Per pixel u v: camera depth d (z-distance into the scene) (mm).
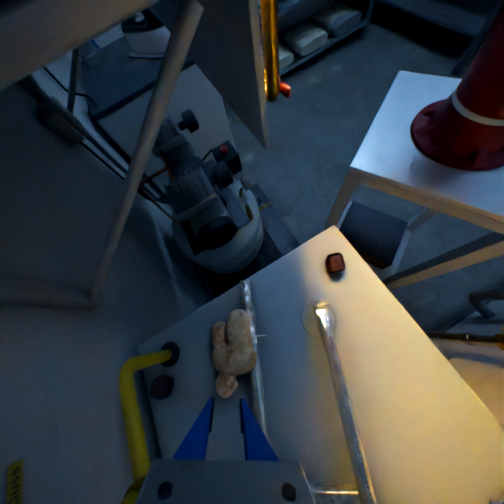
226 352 323
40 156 464
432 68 1706
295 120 1800
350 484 266
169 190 534
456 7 1615
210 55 276
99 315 391
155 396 347
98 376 329
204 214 543
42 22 108
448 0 1666
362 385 312
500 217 401
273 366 345
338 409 307
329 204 1429
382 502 263
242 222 720
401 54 1842
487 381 574
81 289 352
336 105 1768
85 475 251
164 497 80
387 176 478
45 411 247
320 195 1470
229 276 1145
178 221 823
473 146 429
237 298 400
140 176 222
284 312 373
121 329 425
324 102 1811
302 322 361
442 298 1090
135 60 896
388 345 324
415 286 1136
